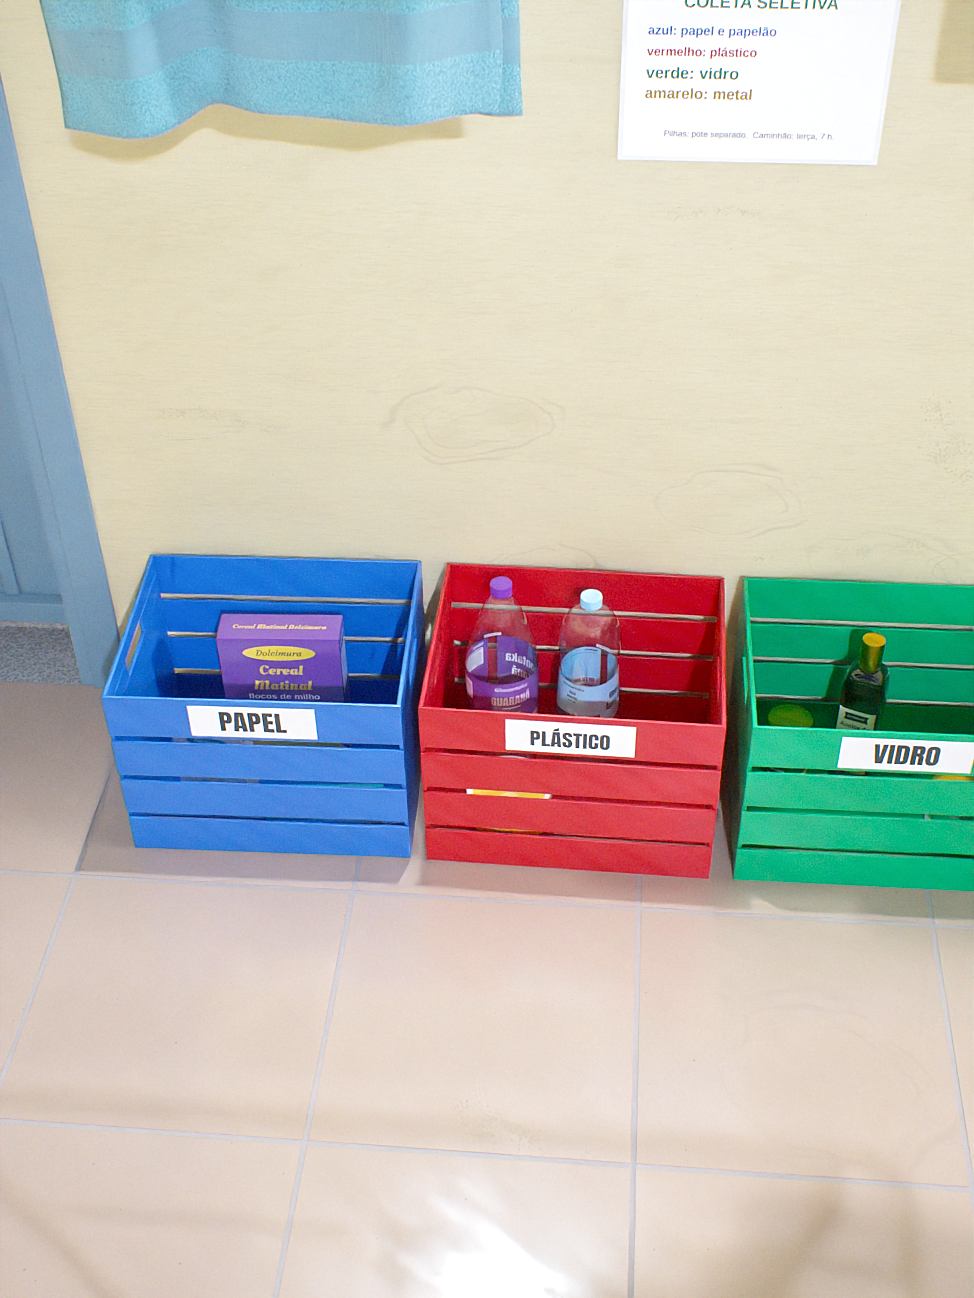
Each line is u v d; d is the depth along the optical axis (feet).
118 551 8.030
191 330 7.167
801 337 6.916
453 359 7.143
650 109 6.319
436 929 7.356
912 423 7.142
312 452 7.536
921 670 7.917
